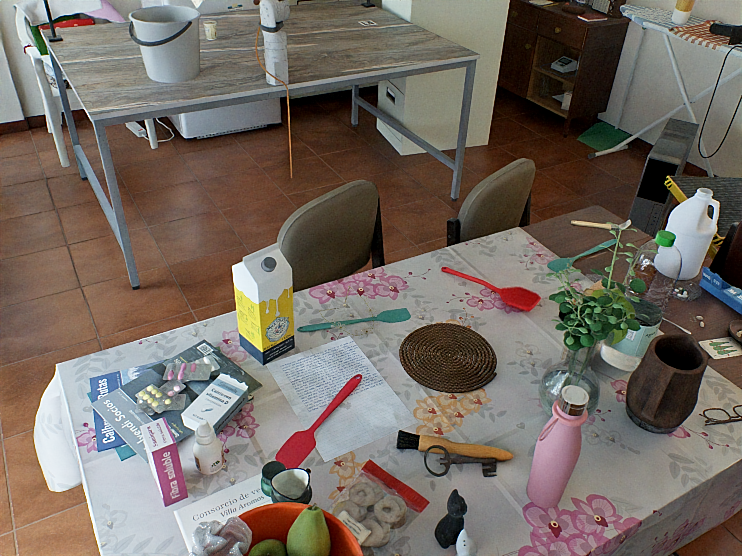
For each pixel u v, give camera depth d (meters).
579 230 1.926
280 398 1.332
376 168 3.878
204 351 1.421
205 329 1.498
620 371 1.437
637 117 4.189
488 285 1.649
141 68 2.760
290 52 3.019
